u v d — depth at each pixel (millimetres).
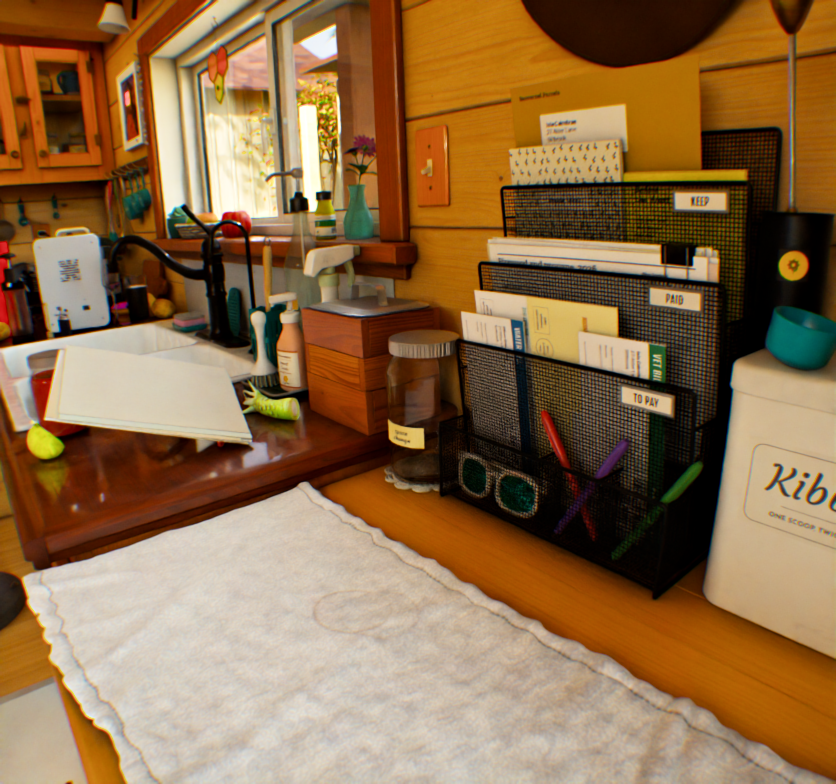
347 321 817
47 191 2377
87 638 484
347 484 790
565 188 644
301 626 509
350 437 838
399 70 883
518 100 660
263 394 1023
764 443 449
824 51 473
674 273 521
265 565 601
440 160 867
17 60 1970
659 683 431
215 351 1370
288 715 409
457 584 556
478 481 704
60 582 556
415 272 979
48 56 2012
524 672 447
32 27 1796
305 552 622
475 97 794
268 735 392
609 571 578
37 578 566
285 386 1035
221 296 1419
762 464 453
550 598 543
